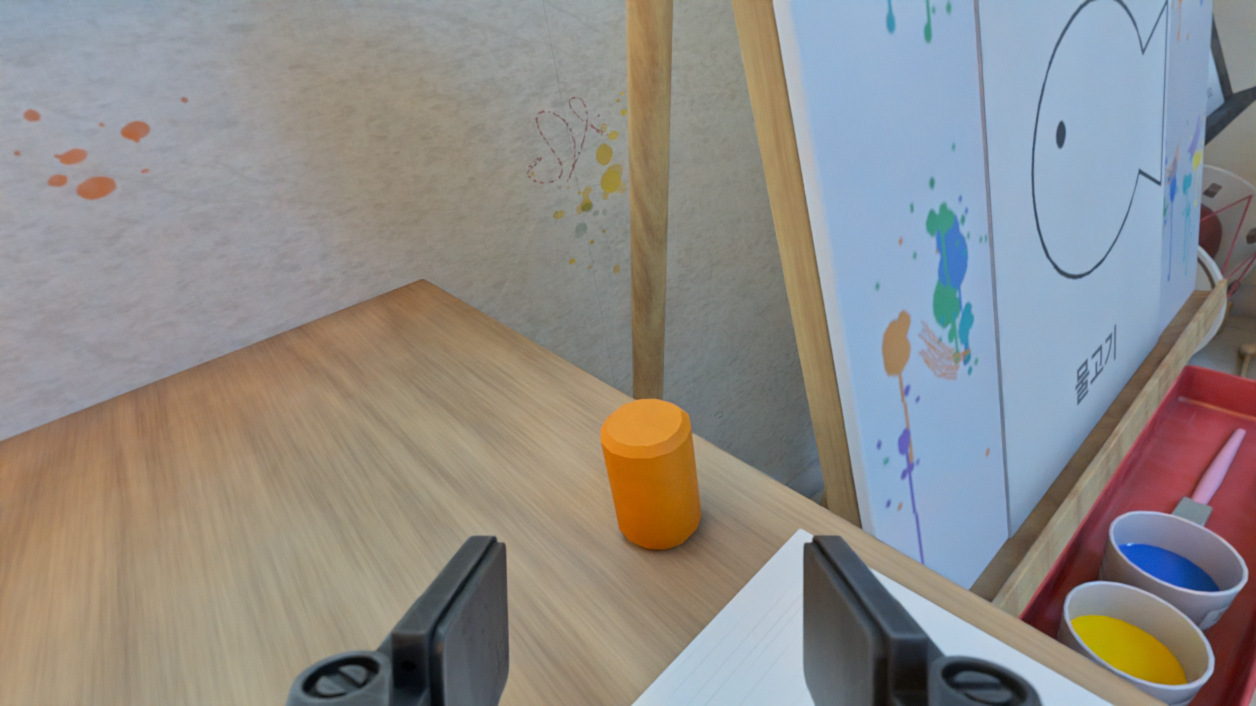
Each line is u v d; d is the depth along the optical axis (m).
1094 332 0.413
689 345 0.787
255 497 0.284
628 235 0.660
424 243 0.515
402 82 0.464
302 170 0.439
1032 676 0.163
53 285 0.372
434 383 0.354
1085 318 0.399
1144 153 0.431
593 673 0.184
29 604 0.245
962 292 0.293
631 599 0.204
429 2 0.459
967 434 0.317
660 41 0.322
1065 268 0.366
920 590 0.191
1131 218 0.431
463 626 0.094
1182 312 0.553
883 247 0.247
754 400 0.929
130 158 0.376
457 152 0.509
